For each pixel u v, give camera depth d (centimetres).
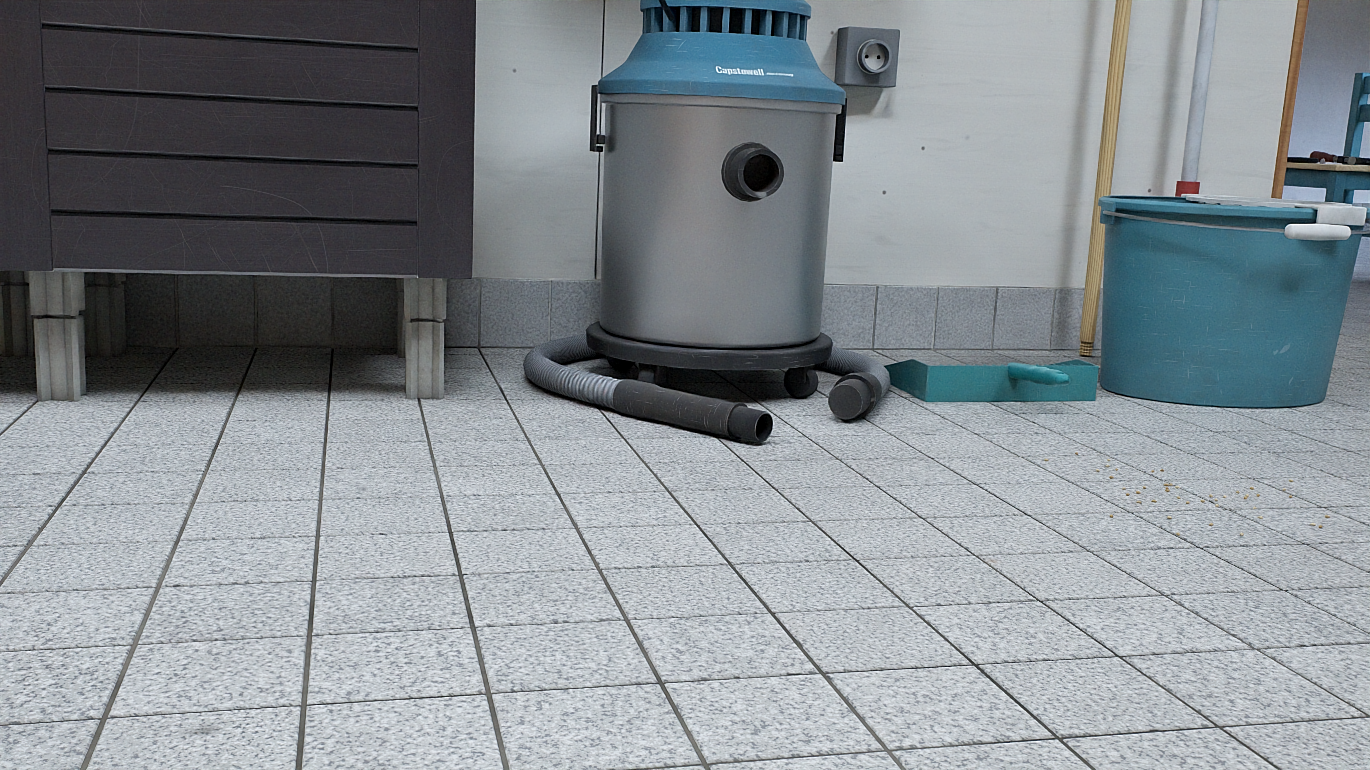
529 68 187.8
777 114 154.8
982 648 87.0
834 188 202.4
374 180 144.3
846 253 204.9
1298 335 173.3
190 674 77.5
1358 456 149.0
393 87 142.9
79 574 93.1
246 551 99.4
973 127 205.9
